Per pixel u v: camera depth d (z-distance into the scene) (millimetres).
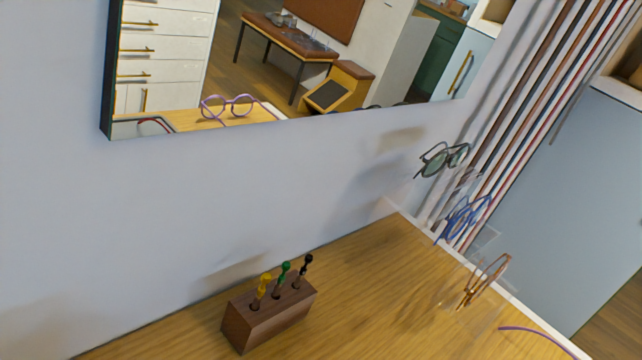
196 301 481
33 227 280
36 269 301
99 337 397
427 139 679
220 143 357
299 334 487
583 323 1399
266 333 448
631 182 1238
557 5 736
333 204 580
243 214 443
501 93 806
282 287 471
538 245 1452
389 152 607
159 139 310
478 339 575
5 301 298
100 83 254
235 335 438
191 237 405
